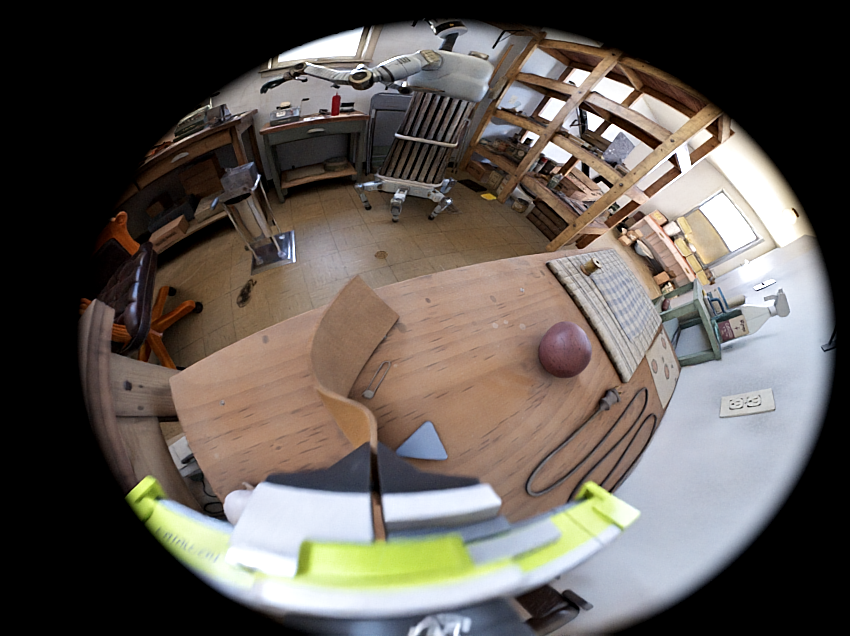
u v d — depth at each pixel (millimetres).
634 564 66
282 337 160
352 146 979
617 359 273
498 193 1708
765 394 107
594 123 1137
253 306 768
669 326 554
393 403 175
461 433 184
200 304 614
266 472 113
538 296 272
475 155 1625
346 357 159
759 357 168
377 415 167
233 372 132
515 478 181
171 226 371
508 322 241
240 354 139
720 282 804
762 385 126
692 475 136
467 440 183
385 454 89
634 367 284
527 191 1928
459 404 193
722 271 1632
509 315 244
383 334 187
